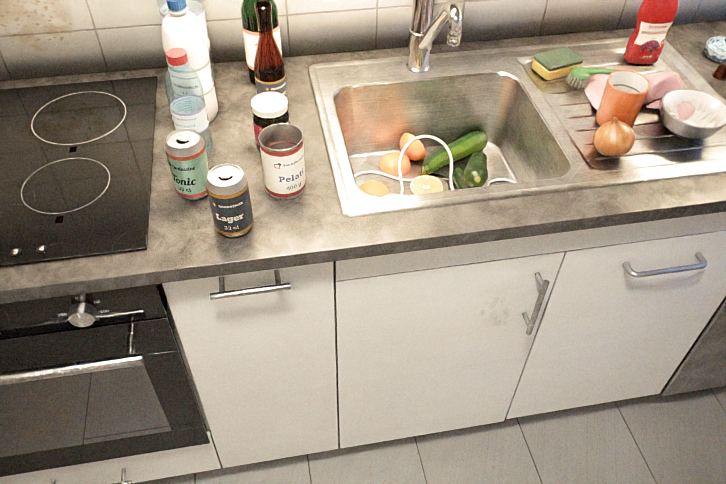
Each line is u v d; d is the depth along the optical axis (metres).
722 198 1.148
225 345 1.251
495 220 1.102
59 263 1.022
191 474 1.713
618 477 1.722
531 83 1.393
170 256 1.035
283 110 1.154
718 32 1.563
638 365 1.627
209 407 1.403
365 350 1.353
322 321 1.252
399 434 1.663
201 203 1.122
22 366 1.153
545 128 1.299
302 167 1.108
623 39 1.526
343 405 1.503
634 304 1.415
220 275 1.046
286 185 1.108
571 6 1.498
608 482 1.713
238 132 1.263
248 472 1.720
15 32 1.309
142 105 1.312
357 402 1.504
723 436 1.809
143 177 1.158
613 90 1.224
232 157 1.210
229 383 1.349
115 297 1.067
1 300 0.996
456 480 1.711
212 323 1.195
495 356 1.467
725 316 1.513
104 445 1.400
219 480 1.704
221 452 1.560
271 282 1.142
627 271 1.284
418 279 1.212
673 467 1.744
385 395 1.505
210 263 1.026
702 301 1.458
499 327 1.383
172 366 1.236
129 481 1.504
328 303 1.215
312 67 1.423
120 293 1.063
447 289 1.251
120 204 1.109
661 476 1.726
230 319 1.196
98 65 1.392
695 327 1.539
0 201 1.110
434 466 1.737
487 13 1.471
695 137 1.233
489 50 1.483
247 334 1.239
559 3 1.486
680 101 1.299
